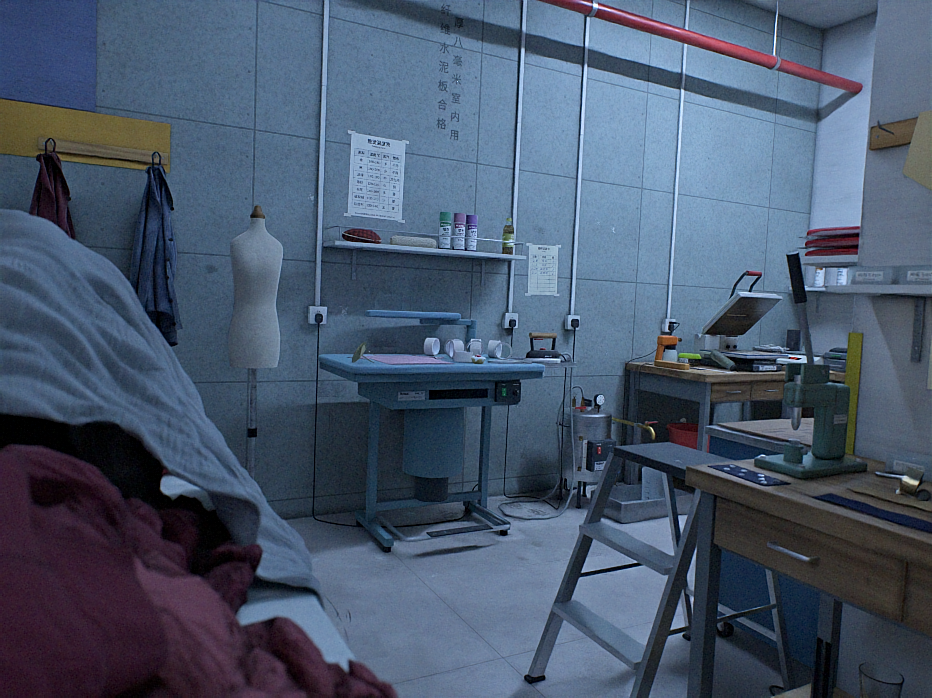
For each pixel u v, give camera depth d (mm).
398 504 3346
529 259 4051
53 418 682
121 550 459
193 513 791
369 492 3270
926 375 1664
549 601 2657
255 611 770
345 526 3411
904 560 1148
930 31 1664
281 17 3289
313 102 3391
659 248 4520
